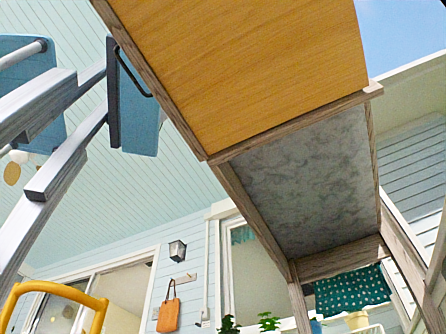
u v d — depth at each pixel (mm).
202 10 399
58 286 1527
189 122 533
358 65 458
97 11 384
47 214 664
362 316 1241
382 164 2285
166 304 2249
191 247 2725
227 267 2342
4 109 461
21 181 2775
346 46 436
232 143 569
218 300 2024
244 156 711
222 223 2780
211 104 508
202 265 2472
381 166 2285
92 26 1789
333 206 853
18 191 2879
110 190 2883
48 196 658
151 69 458
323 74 471
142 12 398
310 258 1032
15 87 803
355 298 902
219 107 512
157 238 3120
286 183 780
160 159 2612
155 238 3140
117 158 2594
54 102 613
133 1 386
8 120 446
